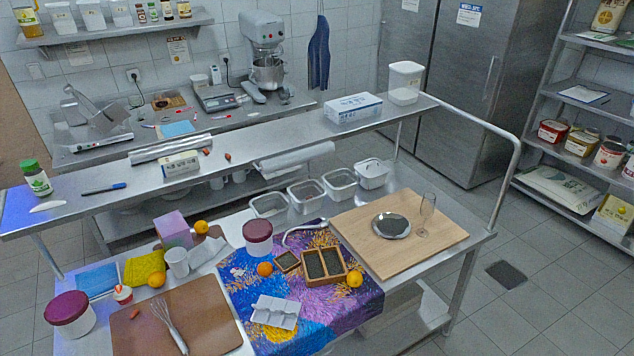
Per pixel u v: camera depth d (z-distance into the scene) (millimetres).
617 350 2124
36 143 4203
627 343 2158
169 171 1259
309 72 3567
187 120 2671
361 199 1900
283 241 1626
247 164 1350
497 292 2462
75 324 1249
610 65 2725
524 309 2353
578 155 2758
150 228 2767
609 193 2663
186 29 2827
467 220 1759
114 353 1225
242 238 1679
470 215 1788
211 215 3141
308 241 1656
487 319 2298
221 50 3040
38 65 2471
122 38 2645
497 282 2529
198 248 1541
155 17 2529
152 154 1337
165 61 2866
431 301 2179
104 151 2329
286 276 1496
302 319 1335
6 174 3692
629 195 2554
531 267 2633
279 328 1306
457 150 3273
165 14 2550
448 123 3271
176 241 1514
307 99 2958
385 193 1939
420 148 3698
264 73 2821
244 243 1653
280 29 2668
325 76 3563
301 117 1637
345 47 3631
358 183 2015
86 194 1195
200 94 2820
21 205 1153
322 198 1791
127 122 2523
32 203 1160
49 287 2542
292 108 2821
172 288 1439
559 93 2687
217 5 2852
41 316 2355
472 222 1747
